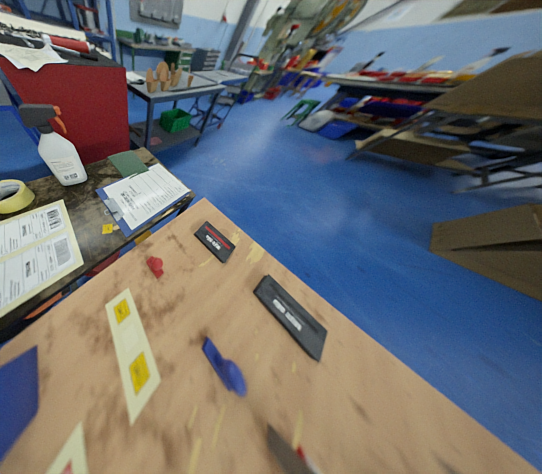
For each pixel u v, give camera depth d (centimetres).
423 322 105.5
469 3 581.1
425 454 26.8
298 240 130.5
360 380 29.5
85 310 29.1
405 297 113.2
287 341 30.6
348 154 249.5
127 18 278.8
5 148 163.9
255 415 24.9
